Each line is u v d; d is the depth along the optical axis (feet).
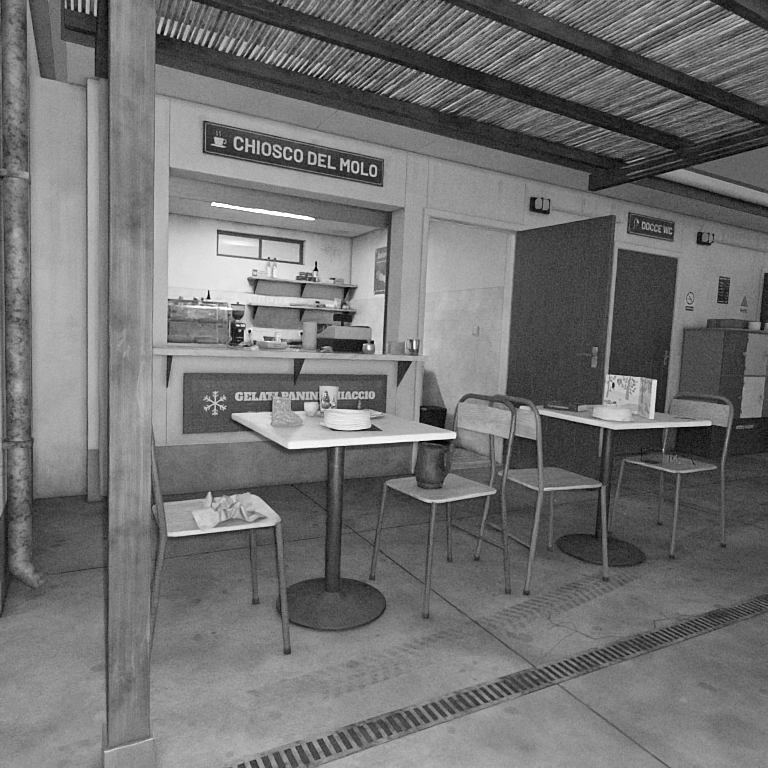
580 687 5.846
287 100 11.298
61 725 4.960
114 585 4.232
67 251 11.204
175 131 11.471
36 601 7.158
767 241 21.641
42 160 10.865
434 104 11.234
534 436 7.915
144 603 4.347
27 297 6.967
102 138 10.630
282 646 6.371
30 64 11.094
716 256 20.241
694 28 8.152
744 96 10.246
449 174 14.637
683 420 9.004
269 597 7.544
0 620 6.664
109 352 4.071
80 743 4.756
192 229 23.074
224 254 24.076
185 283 23.146
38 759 4.561
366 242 25.124
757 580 8.829
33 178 10.824
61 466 11.516
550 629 7.018
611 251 13.436
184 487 12.193
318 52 9.319
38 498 11.381
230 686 5.610
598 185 14.151
